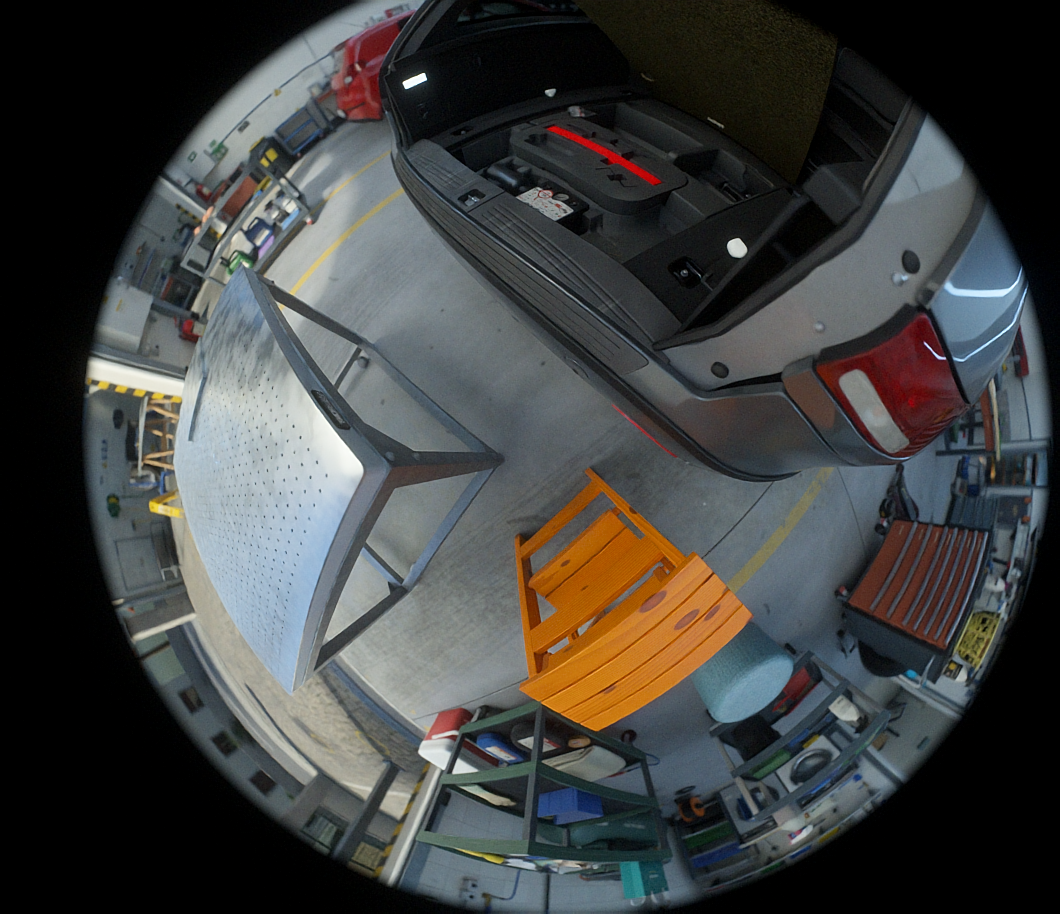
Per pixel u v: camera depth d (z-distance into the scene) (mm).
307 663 268
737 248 393
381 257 1095
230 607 219
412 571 892
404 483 363
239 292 265
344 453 246
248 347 255
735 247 395
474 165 548
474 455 699
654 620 389
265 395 250
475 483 915
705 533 1016
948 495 1010
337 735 860
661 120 486
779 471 402
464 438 924
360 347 946
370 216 1122
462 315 1069
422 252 1093
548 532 858
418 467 378
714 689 637
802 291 164
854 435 193
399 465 324
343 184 1166
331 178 1184
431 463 427
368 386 1050
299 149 1100
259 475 242
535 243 402
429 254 1092
